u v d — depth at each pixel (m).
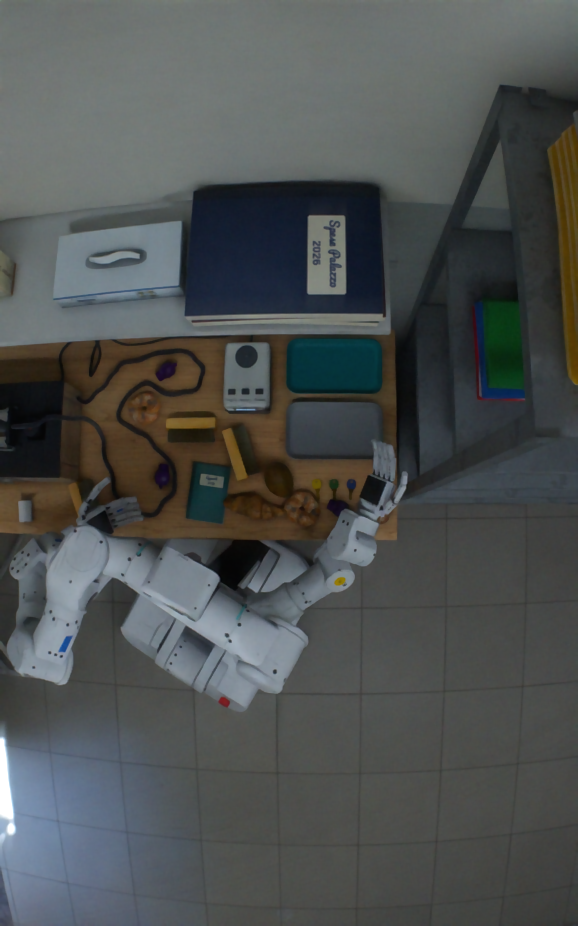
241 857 2.396
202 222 0.982
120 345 1.788
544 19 0.579
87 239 1.000
